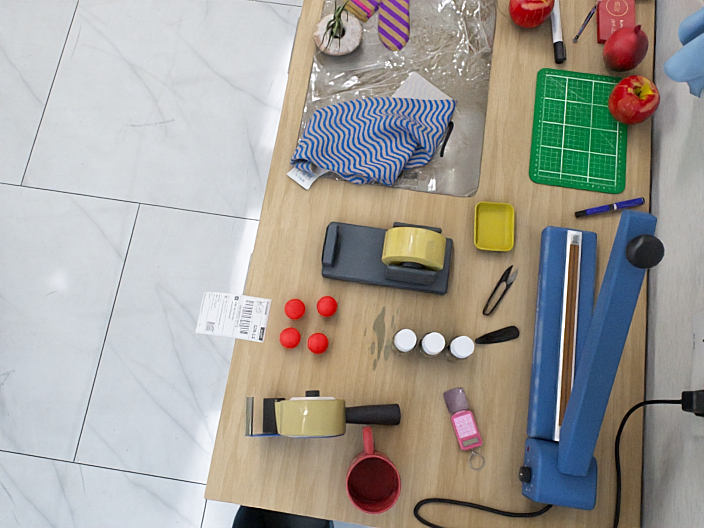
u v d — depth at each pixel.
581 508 0.843
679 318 0.918
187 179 1.853
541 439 0.904
